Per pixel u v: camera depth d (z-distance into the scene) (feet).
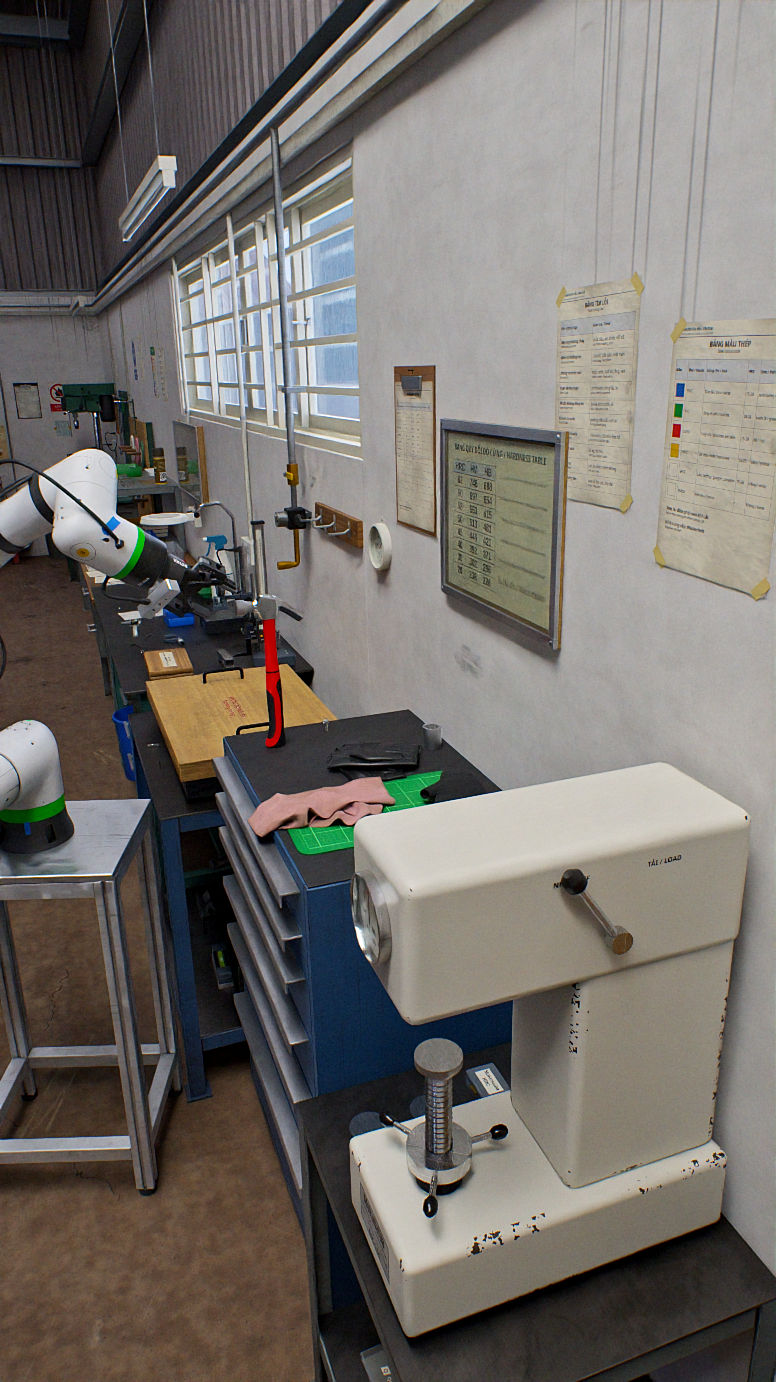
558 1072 3.804
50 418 30.541
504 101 4.779
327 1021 5.096
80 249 29.866
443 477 6.002
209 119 13.259
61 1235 6.682
